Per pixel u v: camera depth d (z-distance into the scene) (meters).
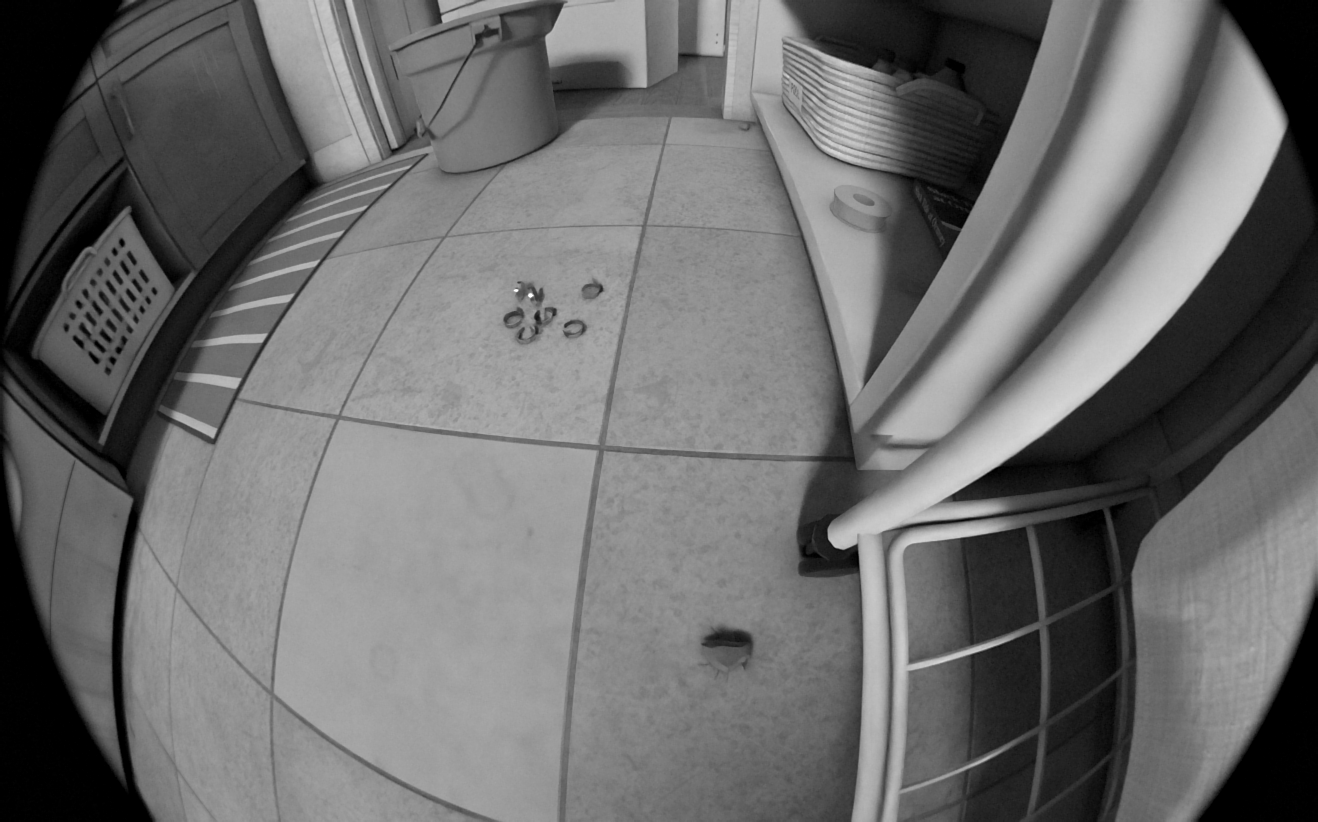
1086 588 0.190
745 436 0.294
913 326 0.152
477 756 0.157
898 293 0.260
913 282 0.269
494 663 0.198
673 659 0.206
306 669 0.162
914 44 0.435
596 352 0.339
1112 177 0.054
